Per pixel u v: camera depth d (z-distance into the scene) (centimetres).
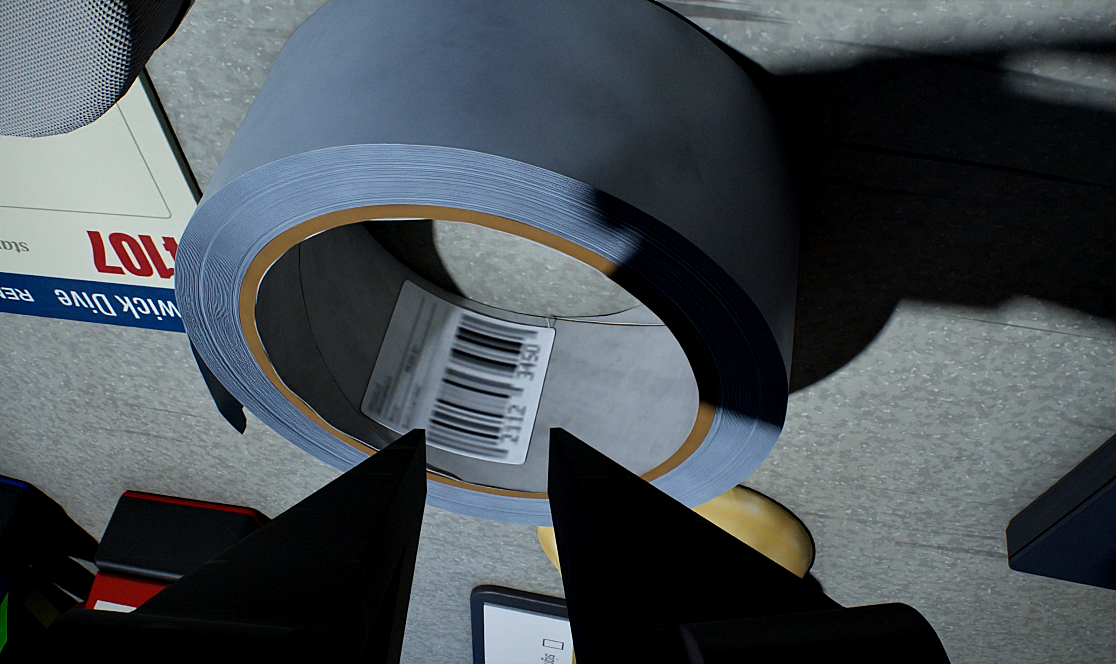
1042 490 26.9
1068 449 25.4
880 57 17.9
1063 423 24.6
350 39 17.4
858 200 20.5
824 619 8.5
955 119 18.5
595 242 16.0
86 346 30.5
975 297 21.9
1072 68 17.2
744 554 11.1
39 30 10.4
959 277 21.6
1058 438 25.1
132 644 7.9
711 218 16.2
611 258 16.3
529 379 24.1
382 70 16.4
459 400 23.7
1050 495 26.4
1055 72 17.3
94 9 10.1
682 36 17.8
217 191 16.8
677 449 20.0
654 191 15.6
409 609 41.2
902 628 8.3
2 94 11.2
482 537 35.0
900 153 19.4
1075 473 25.6
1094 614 31.7
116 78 10.9
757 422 18.9
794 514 30.1
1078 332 22.1
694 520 11.9
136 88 21.5
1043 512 26.6
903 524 29.5
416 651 44.9
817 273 22.3
